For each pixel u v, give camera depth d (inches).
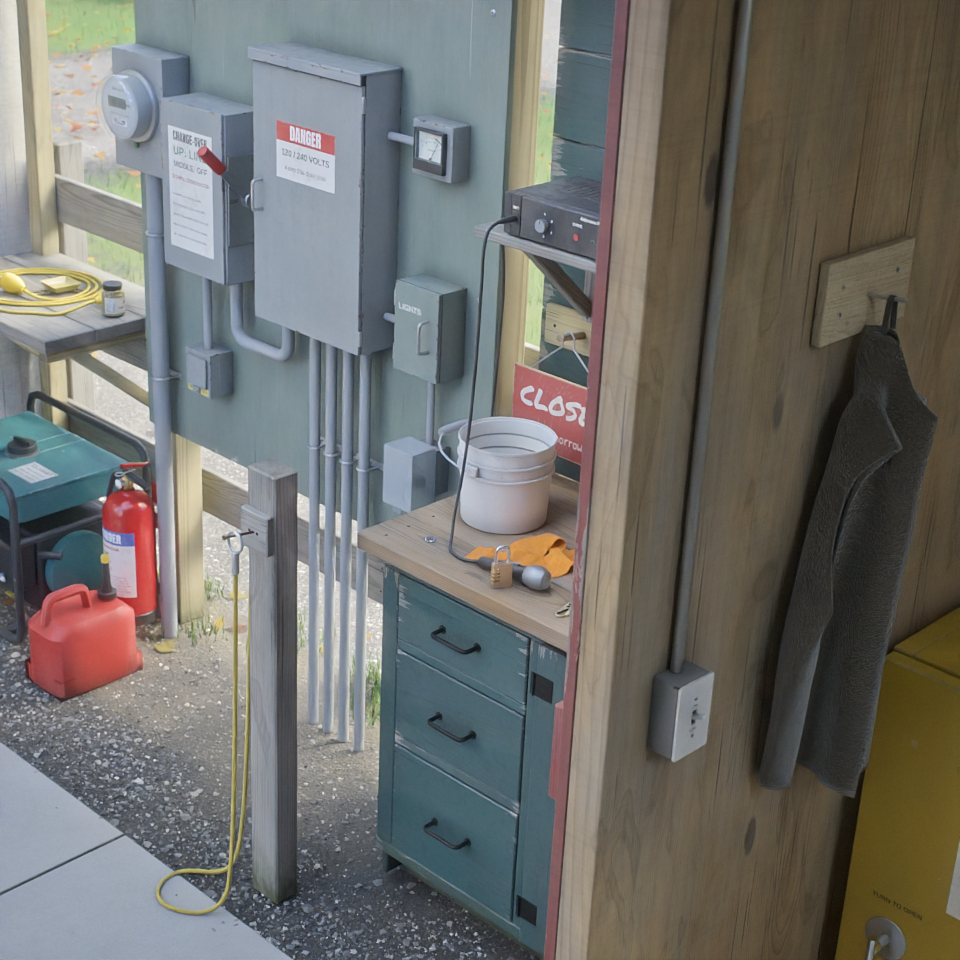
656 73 78.70
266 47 154.61
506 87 141.13
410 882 158.26
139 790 169.24
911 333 103.13
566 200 134.68
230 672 190.89
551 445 145.47
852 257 94.15
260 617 143.56
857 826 115.75
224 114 160.53
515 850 142.96
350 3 151.28
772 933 115.90
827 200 91.68
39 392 209.49
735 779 105.06
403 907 154.93
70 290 193.89
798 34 84.93
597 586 90.26
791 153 87.81
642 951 103.50
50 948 147.45
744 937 112.99
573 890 98.20
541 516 144.92
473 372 138.56
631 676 92.72
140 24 173.24
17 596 189.80
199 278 177.81
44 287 195.36
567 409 148.48
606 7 137.40
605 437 87.01
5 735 177.51
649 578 90.91
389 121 149.87
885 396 96.90
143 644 195.67
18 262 203.40
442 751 146.08
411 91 148.93
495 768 141.76
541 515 144.85
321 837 163.93
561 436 149.86
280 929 151.42
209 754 175.95
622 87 80.32
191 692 186.72
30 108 199.31
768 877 112.72
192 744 177.49
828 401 98.56
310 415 167.56
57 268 201.95
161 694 186.08
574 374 150.60
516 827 142.02
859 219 94.66
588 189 137.83
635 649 92.14
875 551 99.85
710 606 96.36
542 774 136.75
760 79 83.84
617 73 80.26
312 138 152.55
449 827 148.24
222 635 198.32
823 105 88.52
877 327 97.06
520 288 150.55
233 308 171.49
